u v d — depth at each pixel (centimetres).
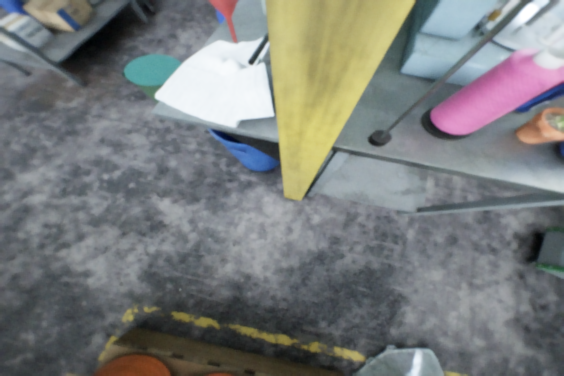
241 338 91.0
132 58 145.7
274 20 14.8
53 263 97.1
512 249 112.4
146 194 111.5
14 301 91.0
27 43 104.4
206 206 111.1
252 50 43.8
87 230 103.2
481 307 101.1
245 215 110.5
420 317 98.0
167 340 85.6
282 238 107.4
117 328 89.6
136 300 93.8
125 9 163.7
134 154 119.5
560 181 38.4
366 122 40.7
